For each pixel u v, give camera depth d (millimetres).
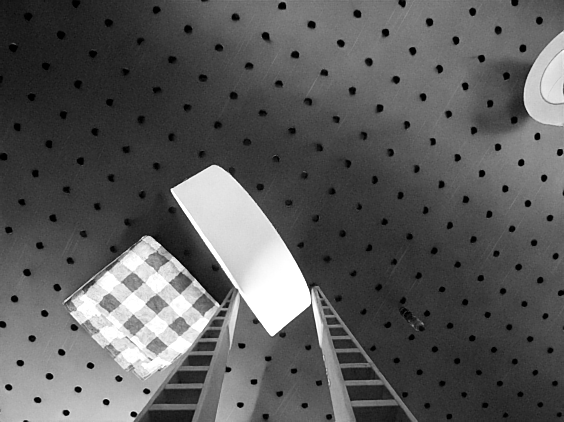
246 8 414
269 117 435
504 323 503
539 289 499
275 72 428
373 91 440
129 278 433
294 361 488
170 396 113
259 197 450
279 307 178
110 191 435
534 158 468
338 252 468
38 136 419
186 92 424
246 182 445
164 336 447
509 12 437
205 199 175
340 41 433
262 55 423
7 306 447
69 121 419
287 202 465
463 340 502
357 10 425
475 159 463
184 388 112
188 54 417
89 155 427
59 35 409
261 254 166
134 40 410
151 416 103
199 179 193
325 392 499
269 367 487
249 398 492
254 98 430
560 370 523
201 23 413
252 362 484
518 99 454
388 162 455
